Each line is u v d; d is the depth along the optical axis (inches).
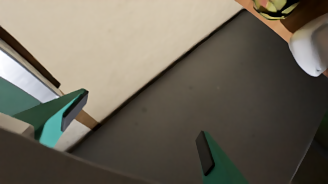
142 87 17.15
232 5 18.75
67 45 6.89
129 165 14.72
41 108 2.50
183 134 16.12
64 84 8.45
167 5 10.20
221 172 3.10
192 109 17.12
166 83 18.04
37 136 2.10
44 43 5.88
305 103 18.24
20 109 6.28
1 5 4.04
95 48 8.44
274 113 17.47
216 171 3.27
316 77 19.95
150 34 11.34
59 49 6.68
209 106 17.35
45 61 6.49
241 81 18.73
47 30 5.60
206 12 15.10
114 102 14.80
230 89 18.25
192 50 20.23
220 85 18.35
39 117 2.27
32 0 4.48
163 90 17.72
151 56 13.80
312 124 17.21
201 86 18.16
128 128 16.01
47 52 6.28
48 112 2.50
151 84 17.90
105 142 15.35
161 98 17.37
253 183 14.53
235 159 15.41
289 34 14.03
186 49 18.51
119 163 14.72
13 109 5.98
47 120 2.31
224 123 16.75
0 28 4.36
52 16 5.37
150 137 15.83
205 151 3.88
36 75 5.61
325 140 49.60
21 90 5.74
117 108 16.22
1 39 4.39
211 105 17.41
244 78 18.92
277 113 17.49
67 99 3.17
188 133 16.18
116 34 8.88
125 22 8.70
